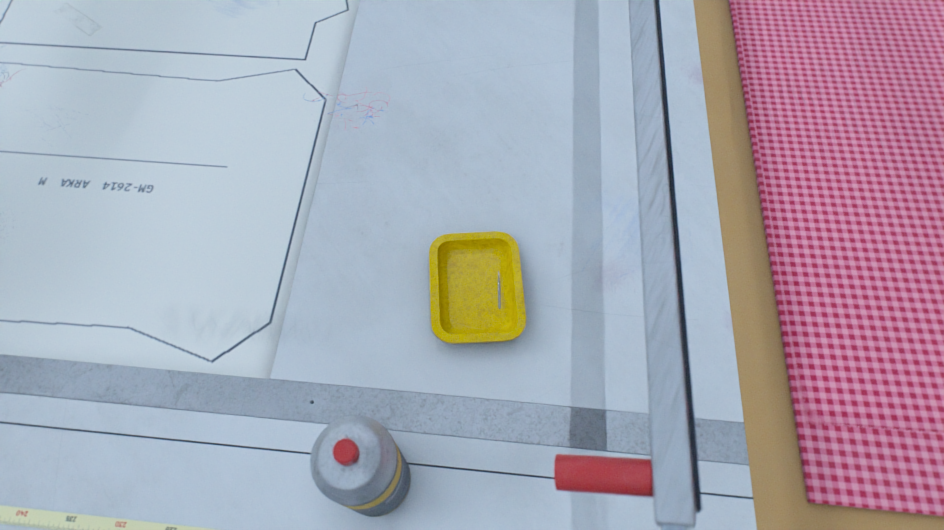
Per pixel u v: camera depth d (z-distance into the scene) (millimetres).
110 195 777
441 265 709
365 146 803
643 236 469
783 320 670
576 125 810
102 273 726
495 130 809
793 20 877
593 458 412
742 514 588
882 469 597
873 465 599
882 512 585
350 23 908
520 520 590
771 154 770
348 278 715
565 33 888
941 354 647
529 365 661
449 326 678
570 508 594
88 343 685
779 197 741
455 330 675
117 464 624
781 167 761
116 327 694
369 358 669
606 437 624
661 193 482
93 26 919
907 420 616
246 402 651
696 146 789
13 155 810
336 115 828
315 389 655
